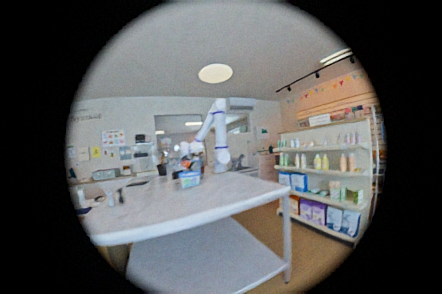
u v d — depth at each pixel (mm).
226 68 2064
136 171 2765
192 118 5419
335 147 1292
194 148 1535
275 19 1251
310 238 1493
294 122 3962
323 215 1486
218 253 1184
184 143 1551
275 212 2267
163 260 1124
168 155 8599
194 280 904
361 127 1216
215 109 1615
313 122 1712
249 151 3883
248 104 3620
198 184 1265
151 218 677
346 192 1409
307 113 3527
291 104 3970
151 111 2899
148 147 2869
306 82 2982
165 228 636
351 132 1314
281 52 1855
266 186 1016
